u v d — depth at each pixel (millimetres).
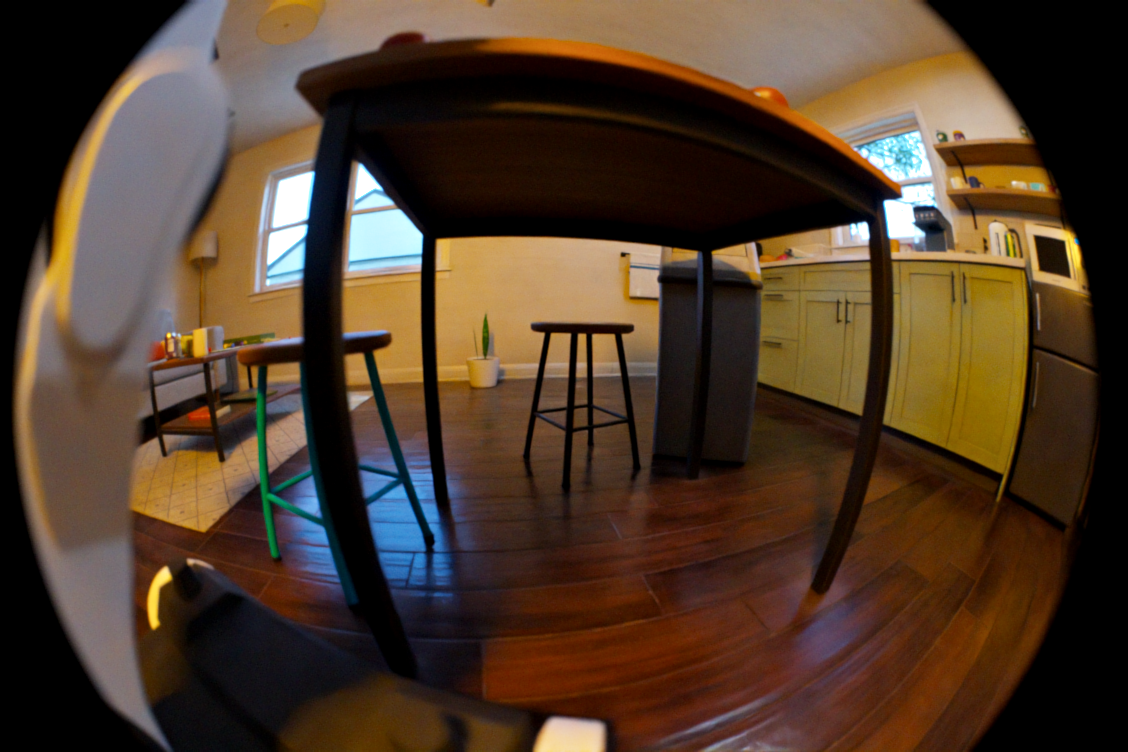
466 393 2328
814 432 1481
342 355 308
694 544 743
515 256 2692
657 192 618
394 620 369
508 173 543
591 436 1392
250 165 1987
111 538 55
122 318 56
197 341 902
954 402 789
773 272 1975
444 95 250
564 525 848
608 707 359
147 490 636
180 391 1431
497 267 2689
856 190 339
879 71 787
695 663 420
